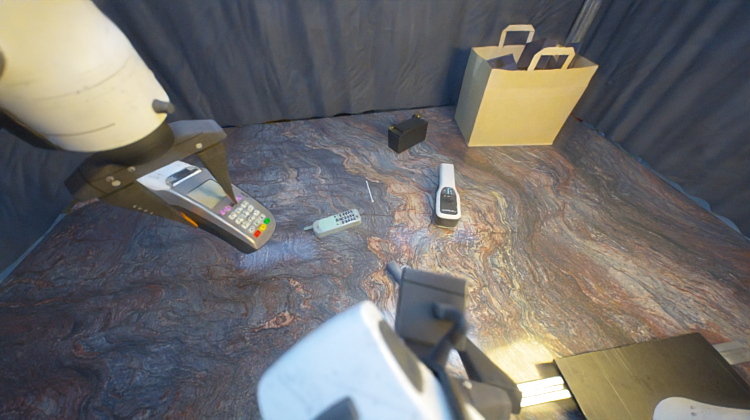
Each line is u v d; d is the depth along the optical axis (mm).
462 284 144
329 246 616
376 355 95
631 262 563
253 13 775
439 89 1057
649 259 566
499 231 632
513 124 825
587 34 940
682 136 704
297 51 886
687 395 372
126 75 161
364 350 97
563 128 959
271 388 103
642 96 776
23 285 566
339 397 94
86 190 211
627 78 822
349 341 100
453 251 596
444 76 1017
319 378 98
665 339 424
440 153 870
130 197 246
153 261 600
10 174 629
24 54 121
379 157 864
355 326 101
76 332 492
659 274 541
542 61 763
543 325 477
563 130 949
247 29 809
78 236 660
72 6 129
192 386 426
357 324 101
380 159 855
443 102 1116
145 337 483
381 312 503
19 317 516
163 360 455
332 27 841
